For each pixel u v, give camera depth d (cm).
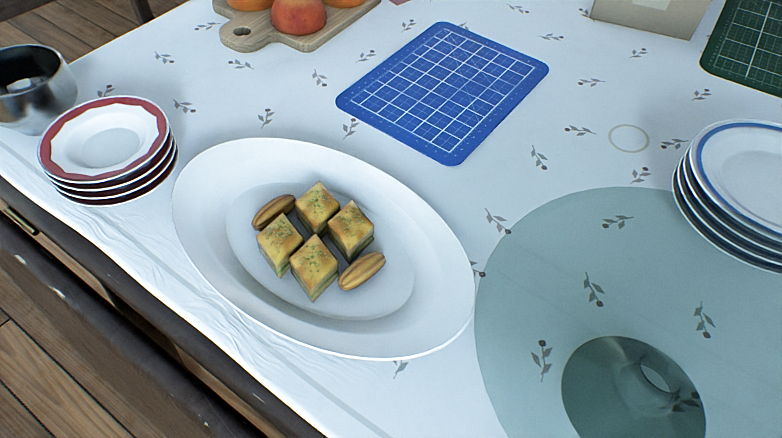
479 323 45.9
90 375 118.7
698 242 52.4
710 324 46.7
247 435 42.7
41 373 118.6
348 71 67.7
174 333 44.9
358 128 61.0
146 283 47.1
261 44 69.5
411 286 47.0
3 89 58.8
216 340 44.0
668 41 74.8
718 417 41.6
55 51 56.9
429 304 44.6
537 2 80.1
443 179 56.5
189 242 46.9
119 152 51.7
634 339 45.5
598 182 57.0
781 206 49.5
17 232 54.4
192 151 57.7
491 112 63.2
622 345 45.2
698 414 41.7
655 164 59.1
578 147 60.4
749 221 46.6
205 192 51.2
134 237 50.2
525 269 49.6
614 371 43.7
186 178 51.6
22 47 57.6
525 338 45.2
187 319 45.1
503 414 41.1
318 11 69.6
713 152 52.6
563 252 51.0
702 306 47.8
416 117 62.1
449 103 64.0
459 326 42.6
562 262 50.3
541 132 61.7
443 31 73.7
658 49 73.4
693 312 47.4
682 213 52.0
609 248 51.5
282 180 54.1
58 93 55.1
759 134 54.4
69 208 52.1
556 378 43.1
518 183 56.5
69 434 110.7
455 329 42.4
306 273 44.5
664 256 51.2
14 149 56.8
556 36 74.5
